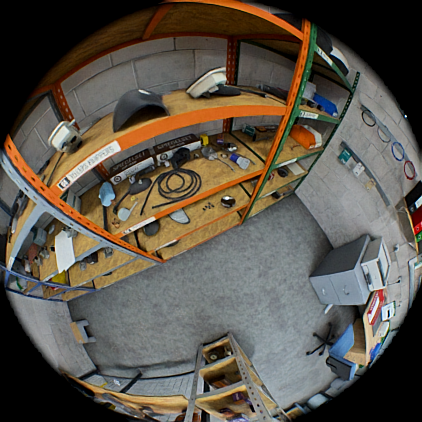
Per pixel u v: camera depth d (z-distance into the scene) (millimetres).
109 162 664
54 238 499
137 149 719
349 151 702
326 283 948
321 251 1376
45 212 483
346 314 869
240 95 402
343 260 866
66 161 229
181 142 757
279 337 933
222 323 1064
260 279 1272
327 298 943
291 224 1564
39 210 176
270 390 479
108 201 590
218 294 1211
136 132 259
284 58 385
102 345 740
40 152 230
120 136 242
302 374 530
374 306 339
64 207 258
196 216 1033
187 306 1147
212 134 918
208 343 952
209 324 1060
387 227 491
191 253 1409
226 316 1100
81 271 768
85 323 807
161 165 744
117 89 335
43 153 254
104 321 939
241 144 848
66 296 875
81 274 756
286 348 841
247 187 1168
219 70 220
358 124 470
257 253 1405
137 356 780
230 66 449
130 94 196
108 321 952
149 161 714
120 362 665
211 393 236
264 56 387
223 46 306
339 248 1163
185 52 304
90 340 668
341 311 922
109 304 1065
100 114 391
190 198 633
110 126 292
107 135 257
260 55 380
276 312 1087
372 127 331
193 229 984
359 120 432
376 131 308
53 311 526
